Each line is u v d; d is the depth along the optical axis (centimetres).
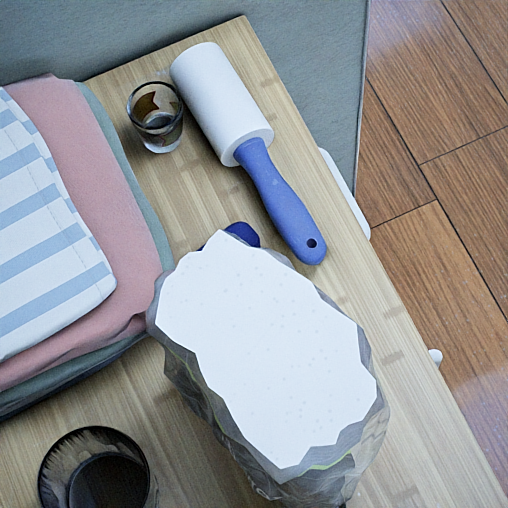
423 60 191.1
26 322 78.0
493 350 170.1
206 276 65.3
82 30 92.6
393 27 194.2
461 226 178.5
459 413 84.3
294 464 60.7
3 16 86.3
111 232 81.7
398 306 88.0
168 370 68.6
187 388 68.1
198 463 84.0
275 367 62.9
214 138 90.6
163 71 97.8
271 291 64.7
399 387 85.4
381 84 189.7
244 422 61.8
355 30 112.7
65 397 86.7
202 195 92.9
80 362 80.3
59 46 93.2
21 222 81.1
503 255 176.1
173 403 86.0
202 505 82.7
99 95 97.3
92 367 86.7
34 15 88.0
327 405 61.9
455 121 186.1
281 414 61.8
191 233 91.6
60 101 86.0
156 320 64.5
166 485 83.5
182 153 94.5
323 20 108.3
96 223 82.3
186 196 92.9
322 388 62.3
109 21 93.2
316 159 93.5
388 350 86.6
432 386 85.2
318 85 119.9
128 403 86.2
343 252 90.1
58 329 77.4
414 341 86.7
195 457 84.2
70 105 85.8
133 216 82.3
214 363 63.2
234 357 63.3
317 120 127.3
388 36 193.5
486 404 166.8
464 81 189.0
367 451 67.5
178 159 94.3
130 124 96.0
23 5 86.3
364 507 81.9
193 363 64.1
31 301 78.6
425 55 191.5
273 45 108.4
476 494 81.7
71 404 86.4
